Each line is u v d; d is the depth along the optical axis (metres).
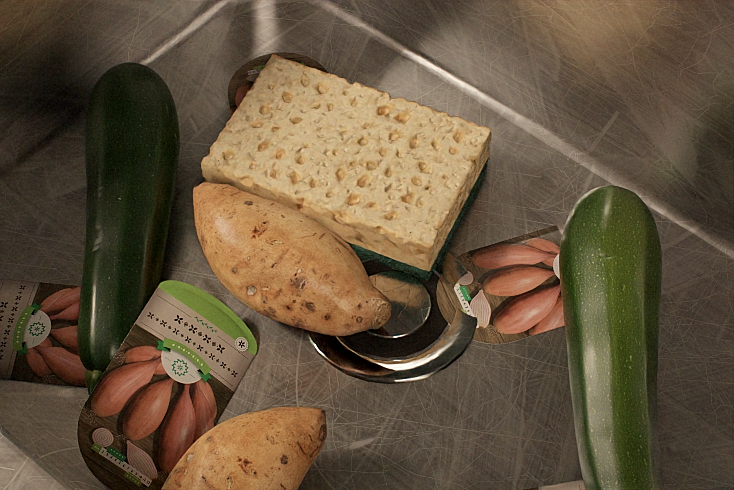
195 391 0.740
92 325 0.736
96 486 0.723
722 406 0.739
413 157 0.795
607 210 0.747
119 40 0.856
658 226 0.804
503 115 0.852
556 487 0.715
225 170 0.790
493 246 0.799
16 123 0.824
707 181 0.779
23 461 0.537
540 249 0.796
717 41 0.716
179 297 0.754
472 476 0.721
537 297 0.777
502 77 0.841
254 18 0.903
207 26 0.900
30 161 0.841
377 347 0.764
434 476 0.721
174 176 0.802
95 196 0.775
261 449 0.677
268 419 0.687
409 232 0.767
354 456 0.729
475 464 0.725
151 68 0.881
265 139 0.802
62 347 0.767
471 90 0.862
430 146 0.799
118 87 0.807
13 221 0.818
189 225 0.813
